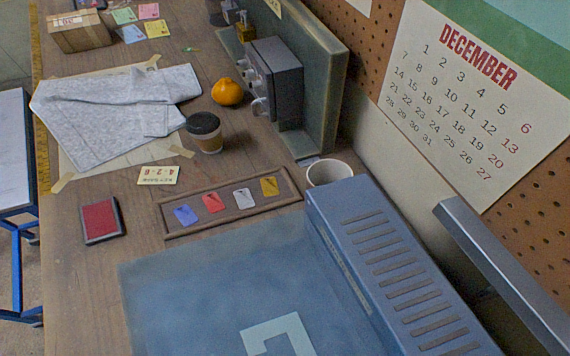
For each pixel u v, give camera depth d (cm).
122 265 63.2
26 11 203.7
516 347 51.8
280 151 78.3
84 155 78.4
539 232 36.5
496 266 41.4
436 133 45.4
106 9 117.2
